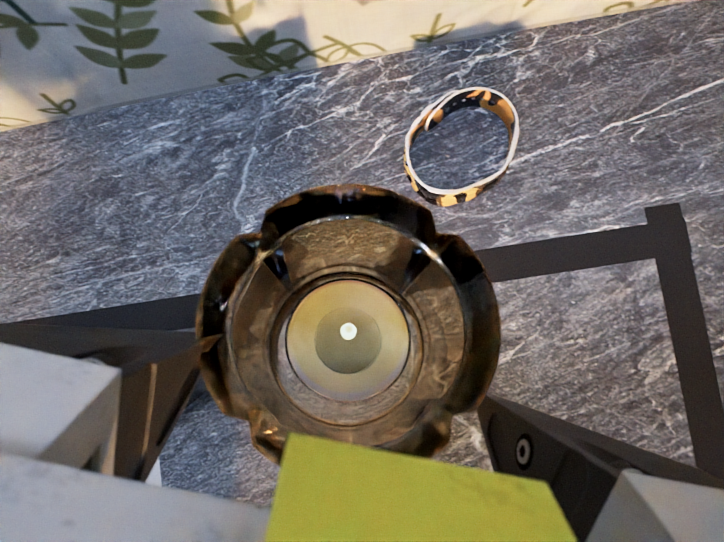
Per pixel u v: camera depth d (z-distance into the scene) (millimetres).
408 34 263
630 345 252
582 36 271
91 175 291
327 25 244
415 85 277
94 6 204
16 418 53
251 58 264
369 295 150
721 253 252
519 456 105
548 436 96
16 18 203
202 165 285
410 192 271
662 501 68
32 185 294
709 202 255
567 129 266
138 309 279
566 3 254
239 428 267
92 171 291
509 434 114
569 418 251
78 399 59
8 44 219
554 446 93
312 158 279
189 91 289
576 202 262
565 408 252
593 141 264
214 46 247
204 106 288
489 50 275
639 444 246
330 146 278
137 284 281
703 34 264
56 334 86
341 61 281
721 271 251
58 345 78
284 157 280
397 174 273
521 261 261
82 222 288
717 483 84
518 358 257
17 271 289
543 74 271
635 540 67
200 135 287
